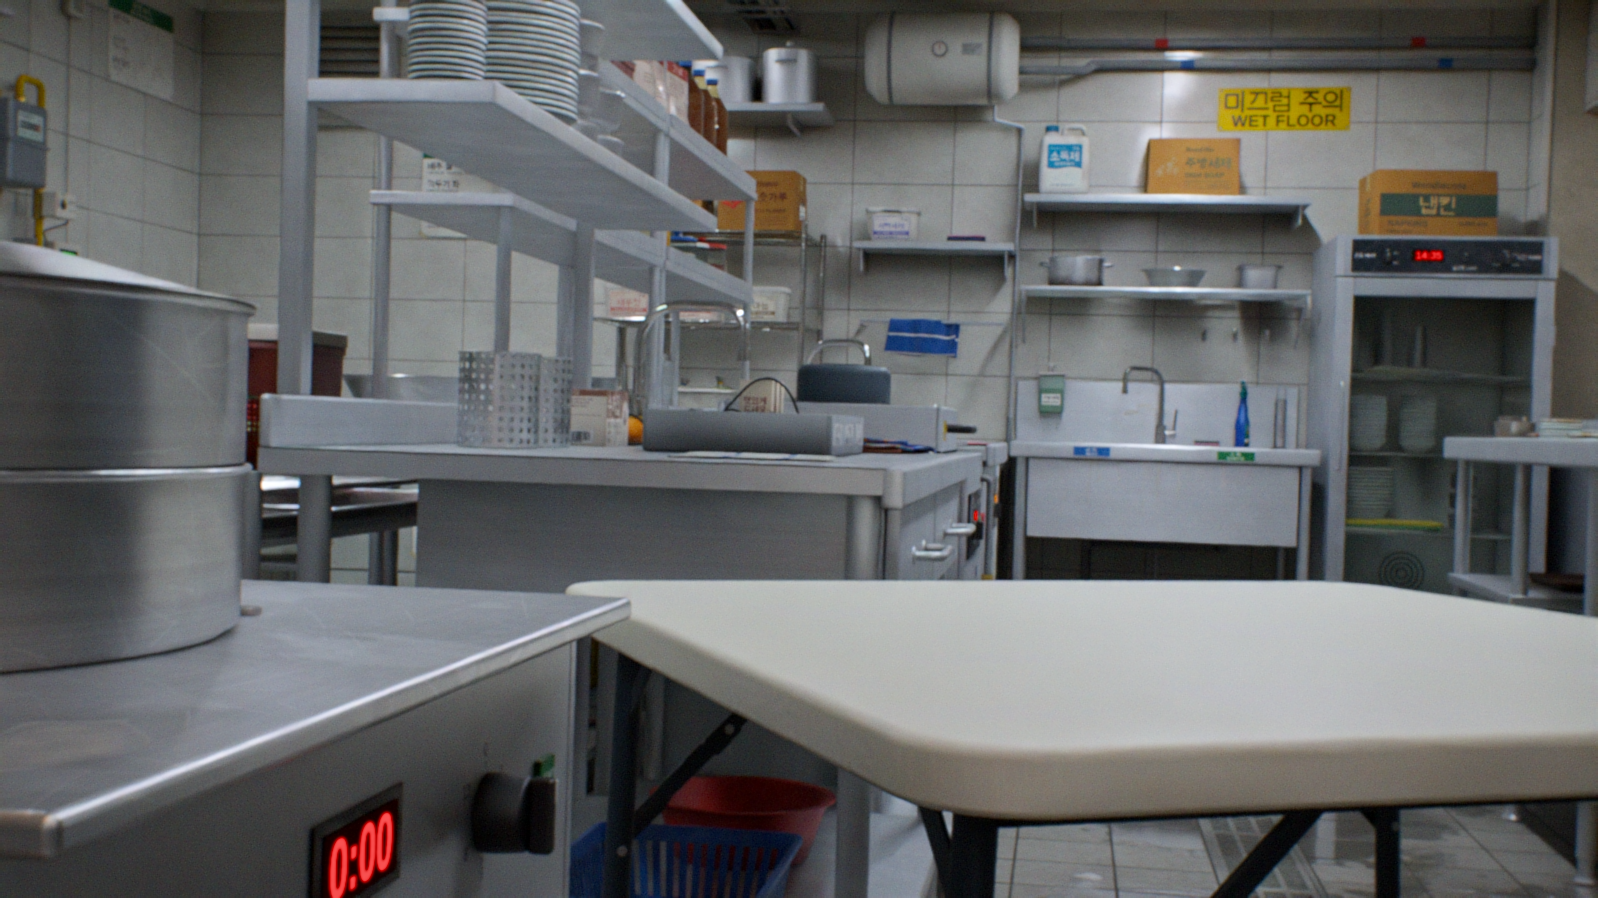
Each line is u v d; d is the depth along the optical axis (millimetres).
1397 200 6544
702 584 1722
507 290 3079
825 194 7315
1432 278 6371
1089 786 896
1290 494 6391
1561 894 3678
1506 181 6933
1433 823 4315
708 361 7394
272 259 7662
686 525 2096
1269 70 7057
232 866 573
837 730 1006
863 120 7291
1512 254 6284
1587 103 6524
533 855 902
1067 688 1099
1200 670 1205
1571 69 6562
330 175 7620
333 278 7624
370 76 7568
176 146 7499
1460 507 5008
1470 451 4731
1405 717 1030
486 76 2348
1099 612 1574
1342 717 1021
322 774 640
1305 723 995
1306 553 6391
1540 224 6703
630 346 7441
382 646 730
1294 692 1115
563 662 944
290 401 2127
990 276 7222
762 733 3854
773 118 7162
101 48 6914
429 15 2165
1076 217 7170
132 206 7168
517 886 877
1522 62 6861
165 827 530
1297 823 1008
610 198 2863
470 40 2177
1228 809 925
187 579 696
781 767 3849
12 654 627
